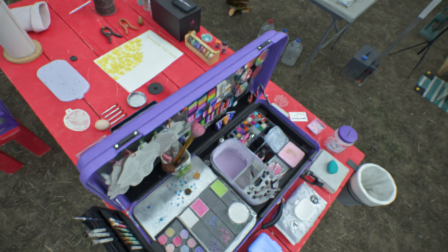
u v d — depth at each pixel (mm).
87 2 1318
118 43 1205
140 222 734
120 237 547
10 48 1013
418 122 2167
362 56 2145
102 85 1067
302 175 922
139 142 608
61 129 940
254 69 814
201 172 837
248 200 788
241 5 2622
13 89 1834
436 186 1860
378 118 2128
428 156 1993
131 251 537
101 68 1113
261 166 848
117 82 1085
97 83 1069
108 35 1201
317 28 2684
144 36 1251
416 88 2384
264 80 938
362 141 1988
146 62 1164
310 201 861
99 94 1041
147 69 1143
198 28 1289
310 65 2369
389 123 2120
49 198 1485
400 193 1793
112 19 1286
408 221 1692
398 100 2275
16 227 1388
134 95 1057
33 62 1083
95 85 1062
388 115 2165
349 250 1547
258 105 1018
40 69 1059
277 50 801
